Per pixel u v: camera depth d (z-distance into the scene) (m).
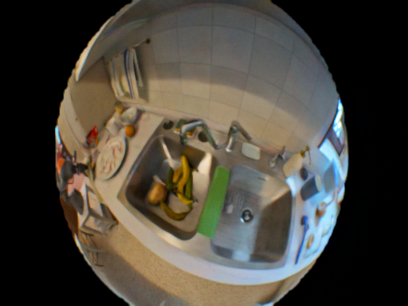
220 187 0.409
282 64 0.219
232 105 0.444
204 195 0.585
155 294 0.541
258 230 0.467
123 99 0.699
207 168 0.602
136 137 0.559
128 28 0.163
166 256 0.281
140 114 0.672
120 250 0.801
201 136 0.540
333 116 0.141
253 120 0.449
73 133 0.583
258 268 0.235
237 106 0.437
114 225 0.972
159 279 0.703
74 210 0.651
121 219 0.329
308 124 0.294
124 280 0.519
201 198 0.577
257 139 0.490
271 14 0.072
